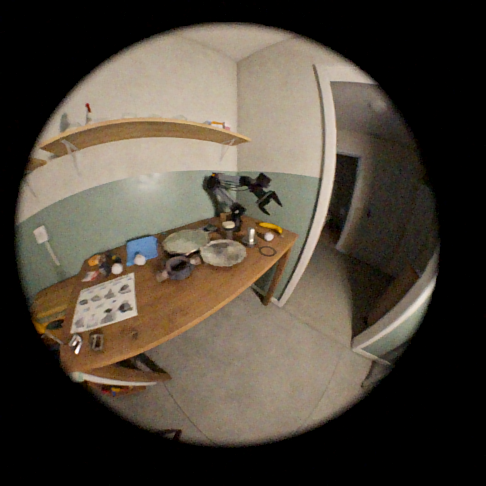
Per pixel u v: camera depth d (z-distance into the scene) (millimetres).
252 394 330
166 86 302
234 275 407
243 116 678
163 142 509
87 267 337
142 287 324
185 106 458
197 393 332
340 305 868
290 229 771
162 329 214
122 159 400
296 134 490
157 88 281
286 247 566
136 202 553
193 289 345
